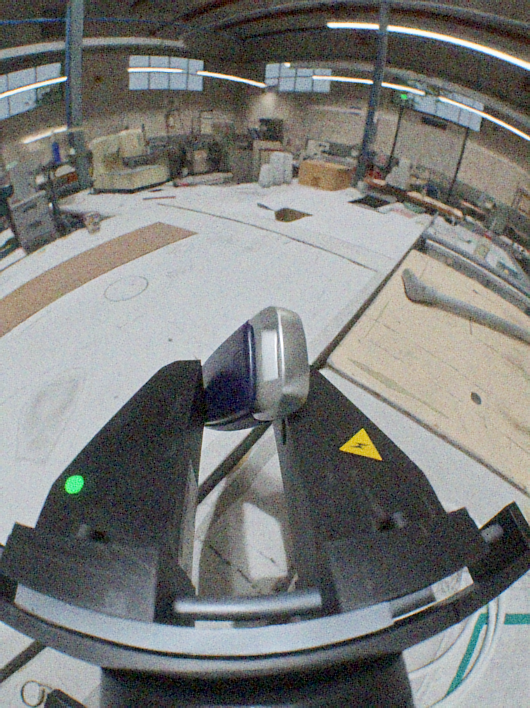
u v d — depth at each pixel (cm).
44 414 22.6
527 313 53.7
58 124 258.5
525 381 30.0
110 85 272.3
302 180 117.6
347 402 8.0
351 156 486.1
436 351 32.3
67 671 6.3
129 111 356.1
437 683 6.8
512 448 22.0
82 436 21.7
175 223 61.9
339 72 344.8
